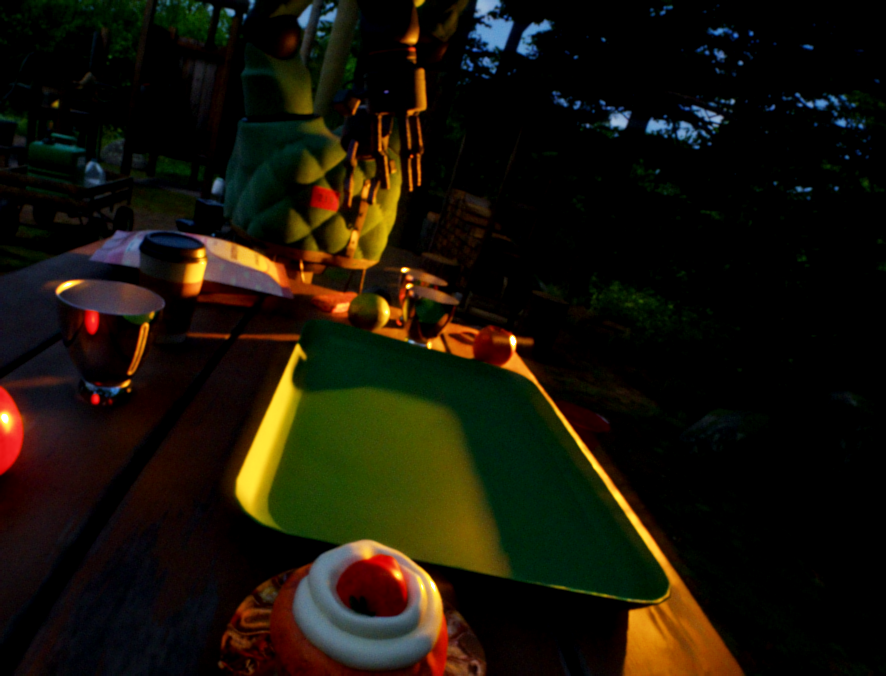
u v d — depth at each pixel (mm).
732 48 5680
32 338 468
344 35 1103
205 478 366
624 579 398
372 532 363
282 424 454
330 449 446
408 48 649
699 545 2084
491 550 385
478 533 399
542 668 299
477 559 370
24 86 4572
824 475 3080
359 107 886
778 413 3403
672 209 10582
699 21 7942
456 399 636
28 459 325
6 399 287
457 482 459
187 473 364
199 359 532
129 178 3487
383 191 1164
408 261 6428
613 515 458
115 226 3459
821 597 1974
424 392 626
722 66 7513
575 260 7230
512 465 520
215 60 6427
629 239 9328
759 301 15501
